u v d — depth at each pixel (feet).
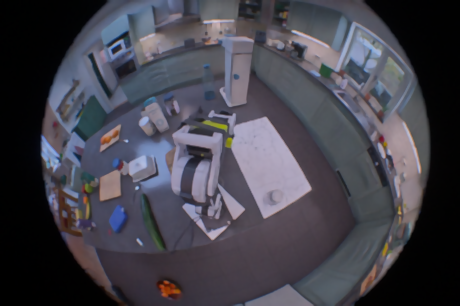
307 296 1.169
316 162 5.356
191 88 2.988
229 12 4.504
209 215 1.072
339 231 3.466
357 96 3.613
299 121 6.703
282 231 3.787
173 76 6.719
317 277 1.934
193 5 3.651
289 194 1.724
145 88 6.270
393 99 1.602
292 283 2.401
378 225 1.644
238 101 2.538
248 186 1.781
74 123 2.755
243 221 1.516
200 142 0.597
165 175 1.777
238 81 2.084
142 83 5.840
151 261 2.623
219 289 2.379
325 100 4.313
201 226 1.408
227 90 2.371
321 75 4.572
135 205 1.443
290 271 2.791
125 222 1.239
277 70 6.474
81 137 3.461
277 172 1.907
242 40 1.386
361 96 3.341
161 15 3.338
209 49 6.019
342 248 2.575
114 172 1.613
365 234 2.048
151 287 1.705
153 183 1.685
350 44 2.515
